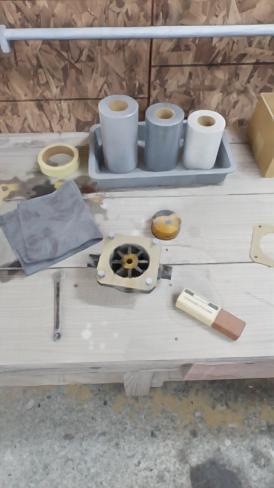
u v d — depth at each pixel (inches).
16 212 26.36
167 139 26.04
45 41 25.73
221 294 22.42
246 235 25.36
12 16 24.20
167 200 27.51
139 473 41.28
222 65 27.80
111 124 24.77
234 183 28.63
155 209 26.94
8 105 30.35
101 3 23.67
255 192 28.00
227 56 27.17
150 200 27.52
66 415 45.14
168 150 27.06
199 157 27.82
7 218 26.00
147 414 45.19
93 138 29.20
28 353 20.12
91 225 24.68
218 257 24.20
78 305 21.98
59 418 44.93
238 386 47.28
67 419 44.85
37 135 32.56
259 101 29.03
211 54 26.99
